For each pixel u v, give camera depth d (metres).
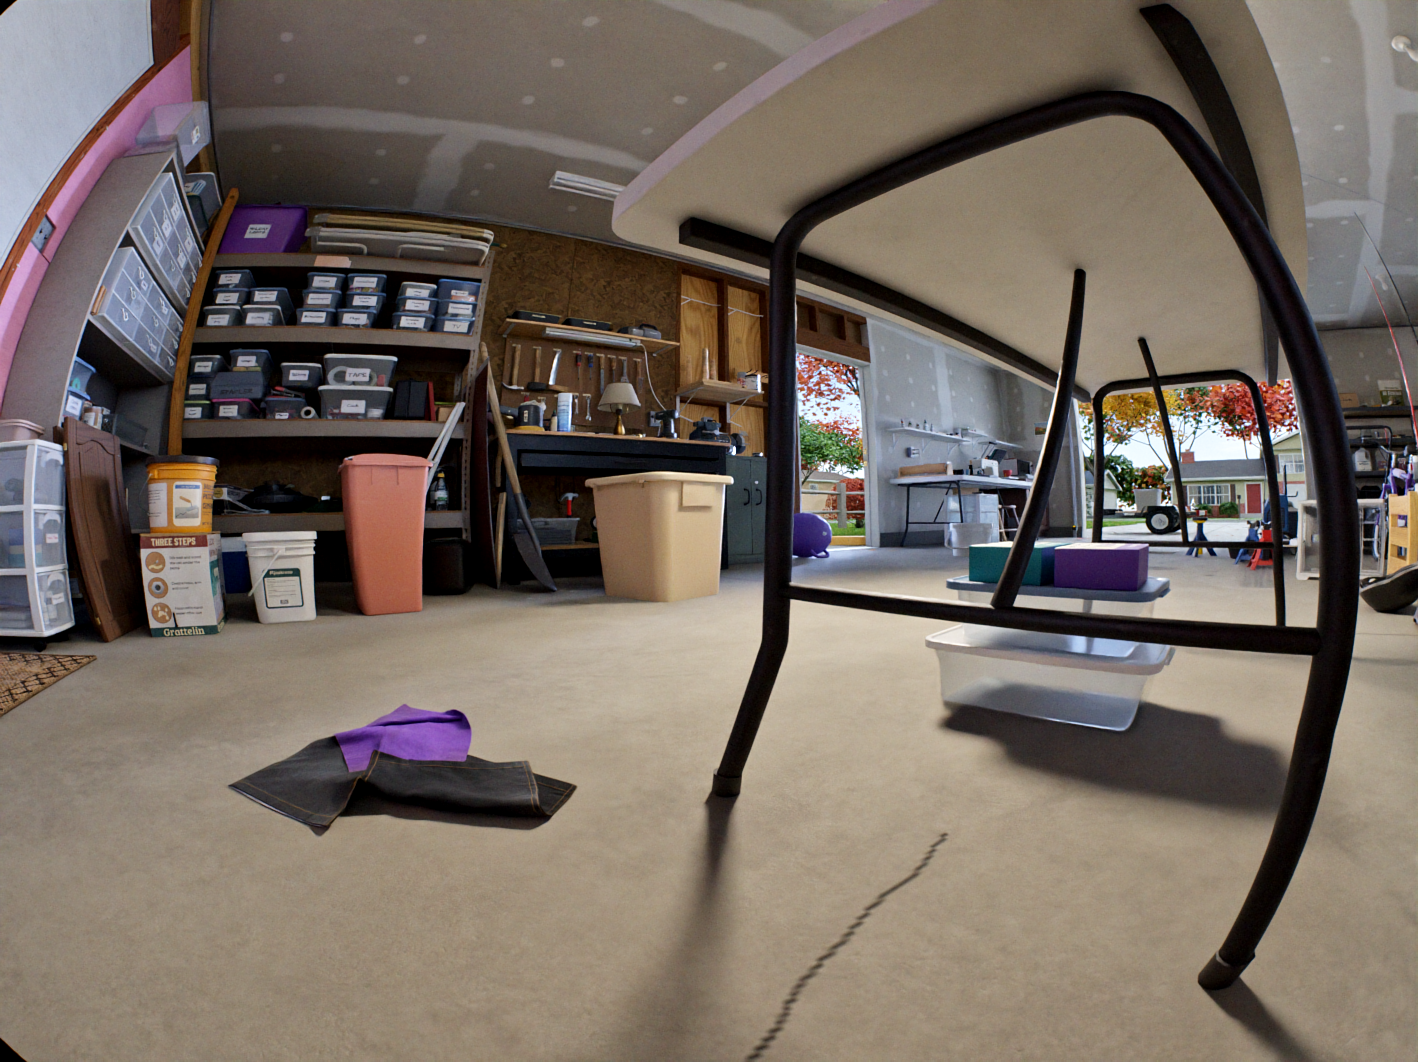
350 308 1.921
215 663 0.734
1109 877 0.262
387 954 0.183
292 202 1.814
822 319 4.503
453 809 0.398
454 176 2.053
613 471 2.753
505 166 2.058
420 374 2.542
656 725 0.688
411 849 0.326
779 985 0.204
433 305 2.242
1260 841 0.229
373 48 0.855
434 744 0.549
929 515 5.264
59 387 0.589
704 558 1.941
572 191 2.340
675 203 0.415
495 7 0.827
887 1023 0.158
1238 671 0.655
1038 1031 0.121
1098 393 1.016
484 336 2.745
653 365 3.422
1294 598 1.132
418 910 0.243
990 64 0.190
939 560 3.248
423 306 2.147
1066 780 0.443
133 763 0.290
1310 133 0.769
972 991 0.174
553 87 1.455
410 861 0.307
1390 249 1.245
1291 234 0.273
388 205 2.181
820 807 0.453
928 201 0.397
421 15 0.749
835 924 0.268
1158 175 0.270
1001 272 0.539
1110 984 0.143
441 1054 0.101
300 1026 0.078
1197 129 0.188
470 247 2.063
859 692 0.816
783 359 0.458
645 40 1.200
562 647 1.139
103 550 0.755
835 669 0.958
